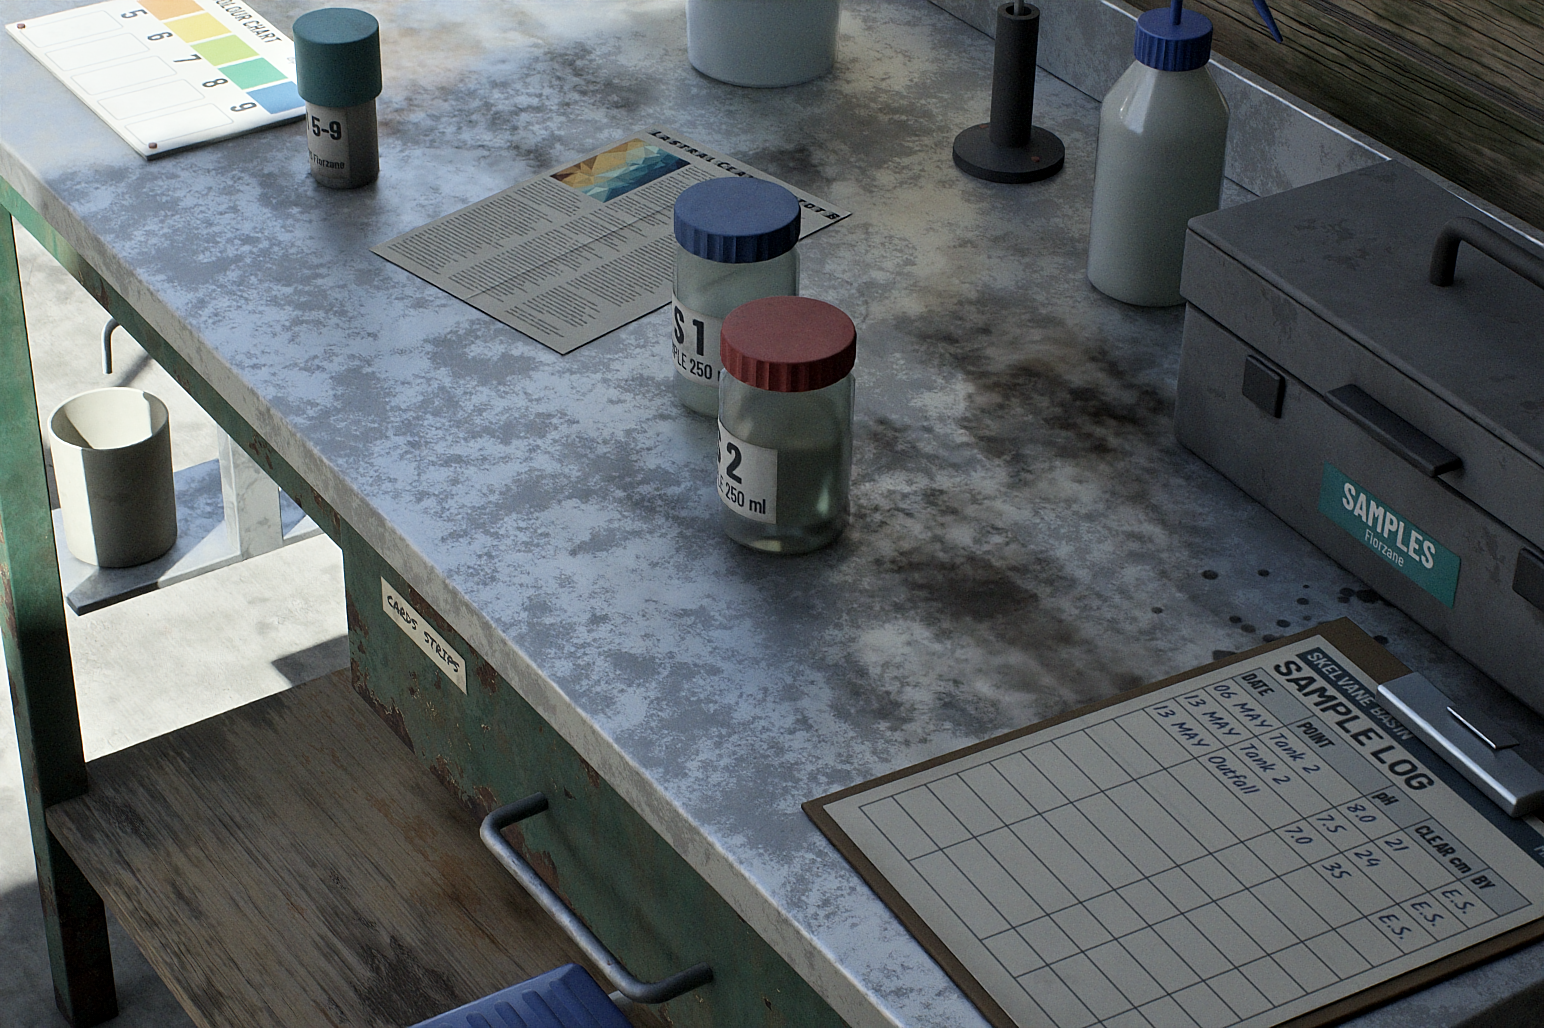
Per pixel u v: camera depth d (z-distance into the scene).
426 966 2.250
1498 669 1.454
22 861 2.706
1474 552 1.445
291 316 1.730
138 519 2.419
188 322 1.724
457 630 1.528
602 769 1.431
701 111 1.956
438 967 2.250
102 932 2.489
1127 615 1.504
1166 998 1.270
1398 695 1.429
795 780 1.391
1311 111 1.816
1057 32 1.992
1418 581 1.487
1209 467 1.617
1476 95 1.804
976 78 2.004
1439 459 1.432
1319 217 1.572
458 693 1.583
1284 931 1.306
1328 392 1.481
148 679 2.930
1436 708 1.421
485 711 1.560
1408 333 1.475
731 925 1.394
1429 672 1.469
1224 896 1.324
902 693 1.448
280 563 3.096
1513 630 1.436
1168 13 1.706
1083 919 1.310
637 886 1.468
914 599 1.512
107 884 2.320
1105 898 1.321
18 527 2.253
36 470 2.238
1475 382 1.438
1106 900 1.320
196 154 1.892
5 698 2.901
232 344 1.704
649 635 1.482
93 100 1.942
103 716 2.881
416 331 1.719
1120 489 1.598
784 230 1.593
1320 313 1.495
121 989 2.572
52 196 1.851
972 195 1.868
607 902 1.504
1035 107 1.970
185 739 2.469
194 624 3.006
